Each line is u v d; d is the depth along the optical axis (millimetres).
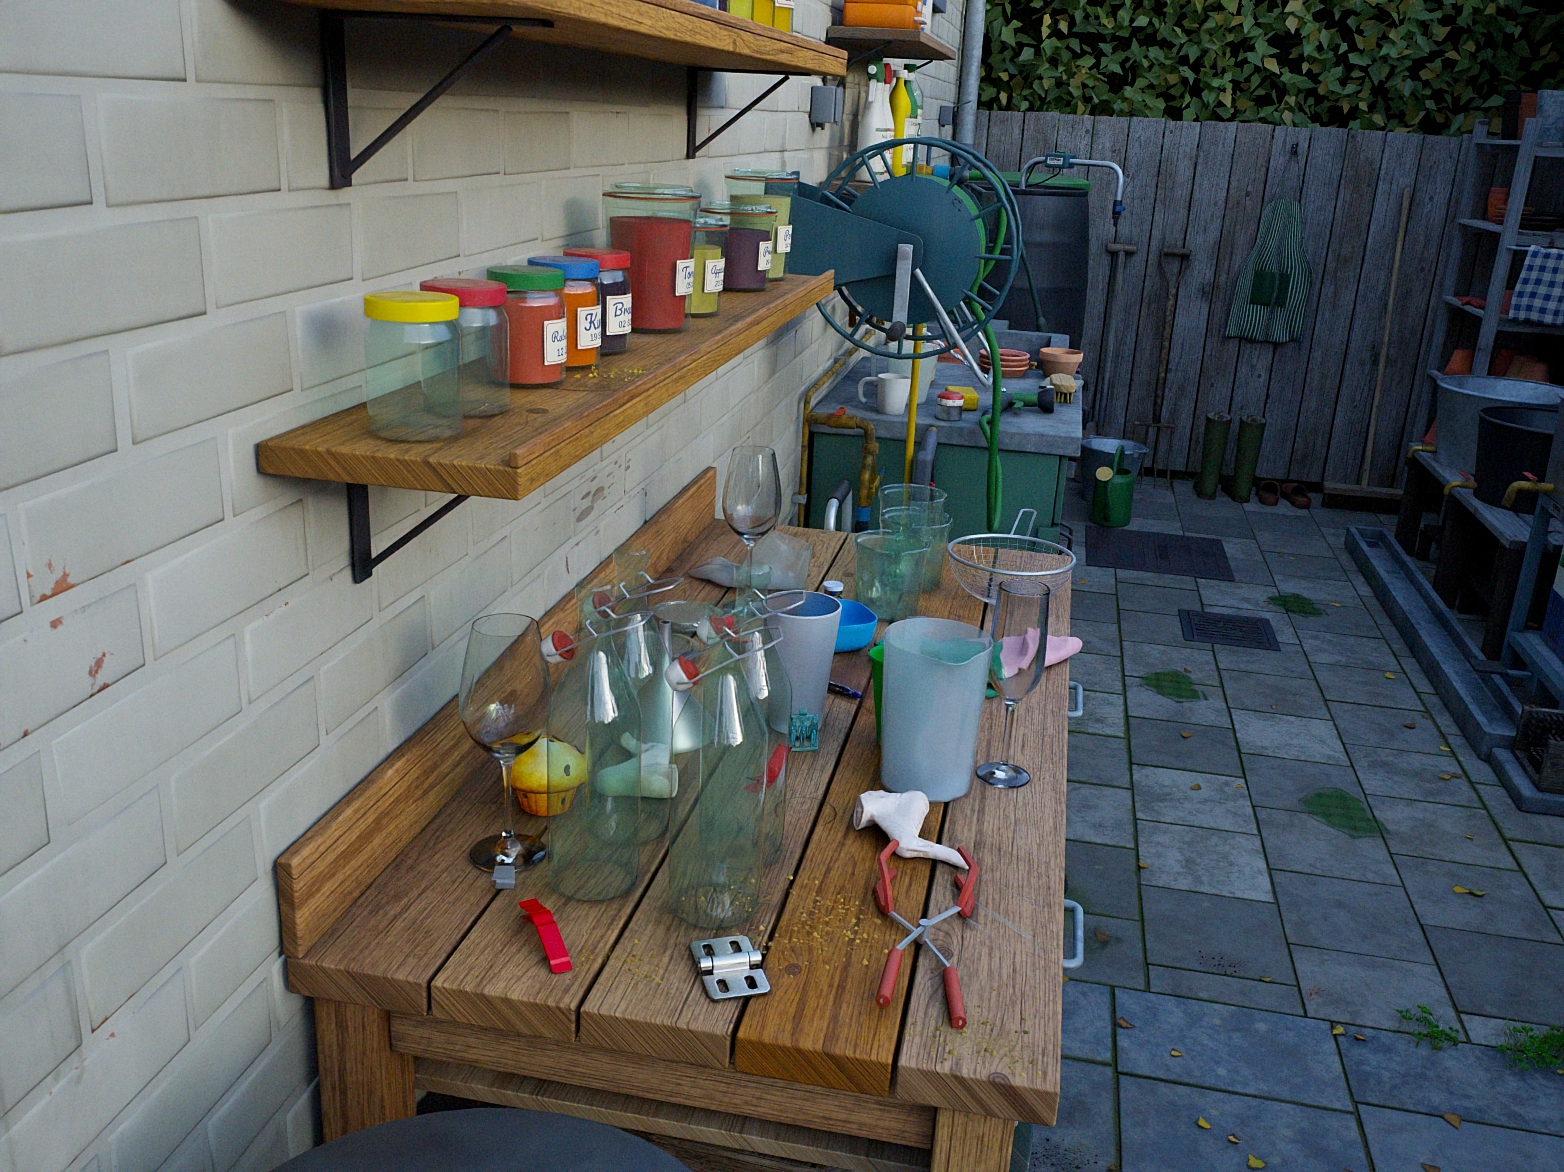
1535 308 5140
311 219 1028
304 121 1003
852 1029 1051
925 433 3091
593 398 1183
